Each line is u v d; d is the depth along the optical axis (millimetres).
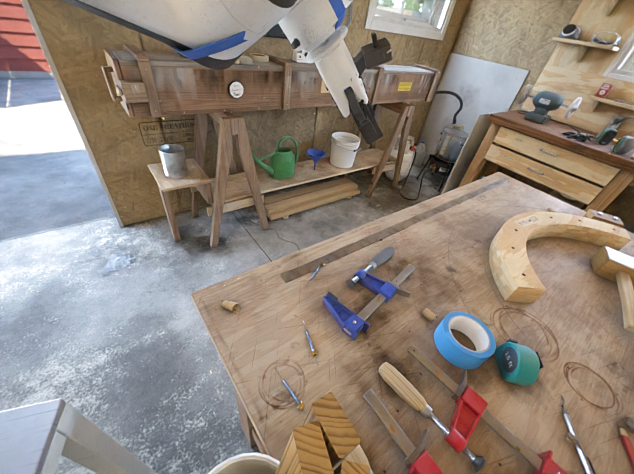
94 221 1923
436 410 469
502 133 2271
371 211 2537
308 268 680
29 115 3050
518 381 502
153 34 311
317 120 2402
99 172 1650
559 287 763
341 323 554
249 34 326
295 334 541
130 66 1162
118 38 1369
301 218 2298
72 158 2503
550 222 926
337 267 699
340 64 404
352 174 3070
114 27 1339
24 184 2123
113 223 1934
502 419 473
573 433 466
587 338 638
